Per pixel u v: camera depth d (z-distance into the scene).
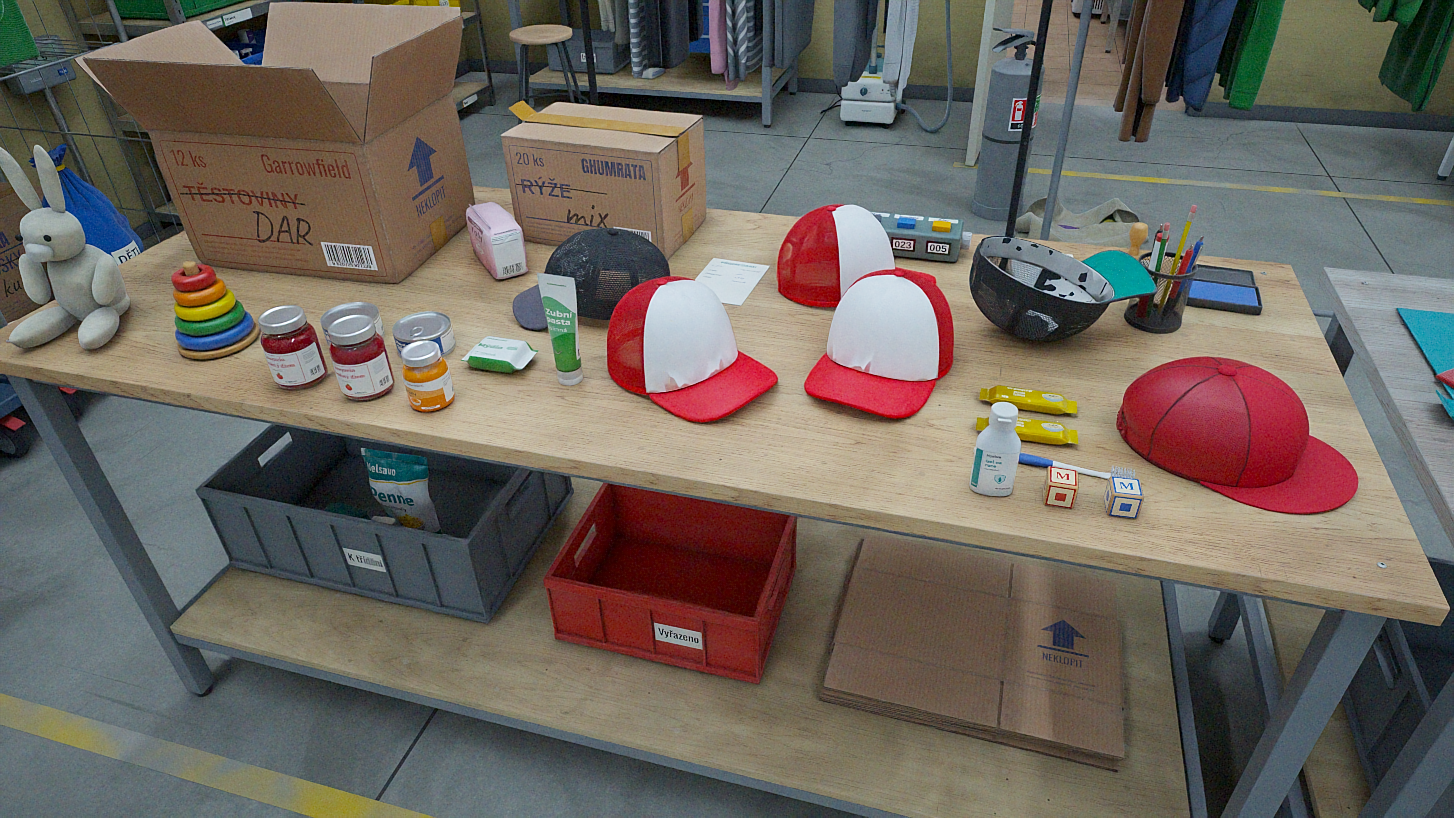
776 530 1.798
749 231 1.698
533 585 1.845
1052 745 1.499
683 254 1.624
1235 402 1.046
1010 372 1.288
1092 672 1.599
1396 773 1.129
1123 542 1.005
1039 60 2.663
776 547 1.824
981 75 4.045
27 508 2.408
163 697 1.902
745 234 1.688
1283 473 1.064
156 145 1.499
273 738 1.815
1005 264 1.402
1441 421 1.173
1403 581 0.949
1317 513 1.036
